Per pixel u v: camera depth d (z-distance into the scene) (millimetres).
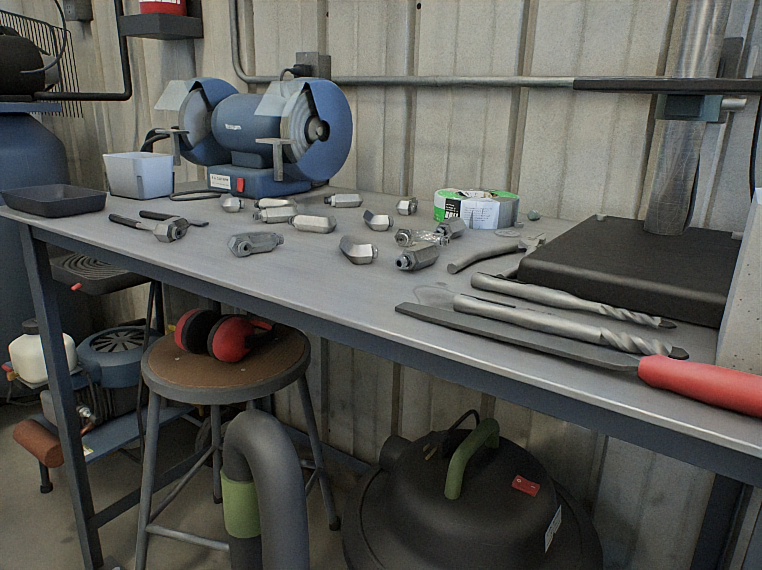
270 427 654
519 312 489
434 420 1247
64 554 1271
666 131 678
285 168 992
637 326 502
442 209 887
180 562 1257
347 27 1118
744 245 408
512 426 1129
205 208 967
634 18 821
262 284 588
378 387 1324
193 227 829
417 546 732
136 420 1431
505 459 821
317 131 1002
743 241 432
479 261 691
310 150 985
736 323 395
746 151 781
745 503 909
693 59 638
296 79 974
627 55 840
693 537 967
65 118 1866
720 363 407
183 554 1279
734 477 374
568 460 1073
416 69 1072
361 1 1084
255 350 1074
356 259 658
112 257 796
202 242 747
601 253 611
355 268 651
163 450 1647
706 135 805
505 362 427
